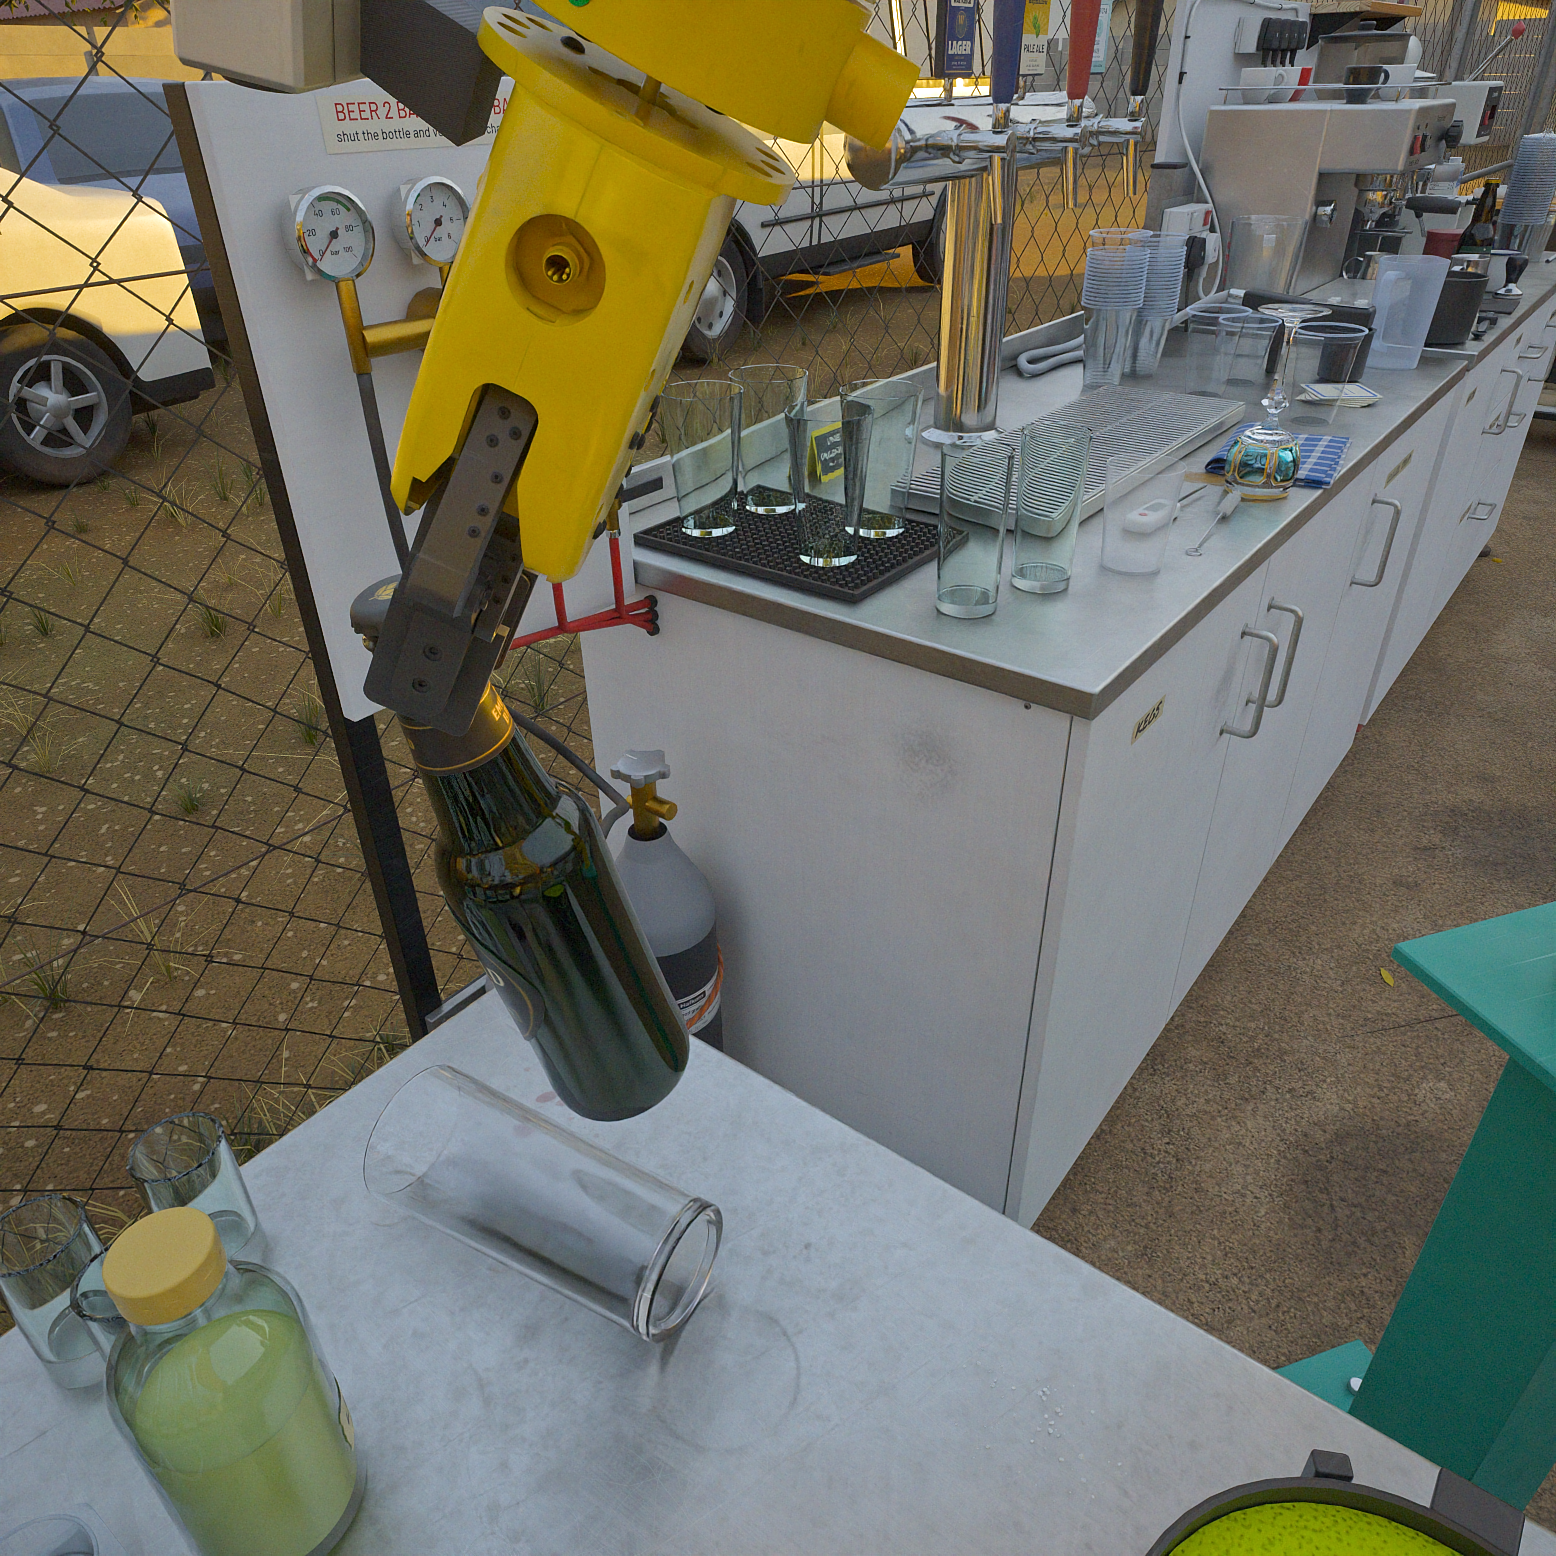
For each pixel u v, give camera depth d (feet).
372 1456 1.432
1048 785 3.309
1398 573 6.874
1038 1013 3.742
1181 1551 1.142
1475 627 10.261
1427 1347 2.802
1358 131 6.557
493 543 0.945
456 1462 1.423
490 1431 1.455
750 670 3.881
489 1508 1.376
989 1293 1.607
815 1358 1.530
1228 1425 1.444
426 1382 1.512
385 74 0.793
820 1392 1.490
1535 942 2.404
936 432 5.101
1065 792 3.290
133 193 2.892
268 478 2.939
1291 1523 1.160
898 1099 4.403
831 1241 1.684
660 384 0.882
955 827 3.607
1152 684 3.483
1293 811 6.517
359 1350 1.552
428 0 0.776
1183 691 3.795
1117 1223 5.012
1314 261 7.253
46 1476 1.418
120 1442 1.453
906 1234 1.692
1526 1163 2.419
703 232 0.770
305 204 2.552
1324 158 6.715
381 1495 1.392
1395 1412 2.957
